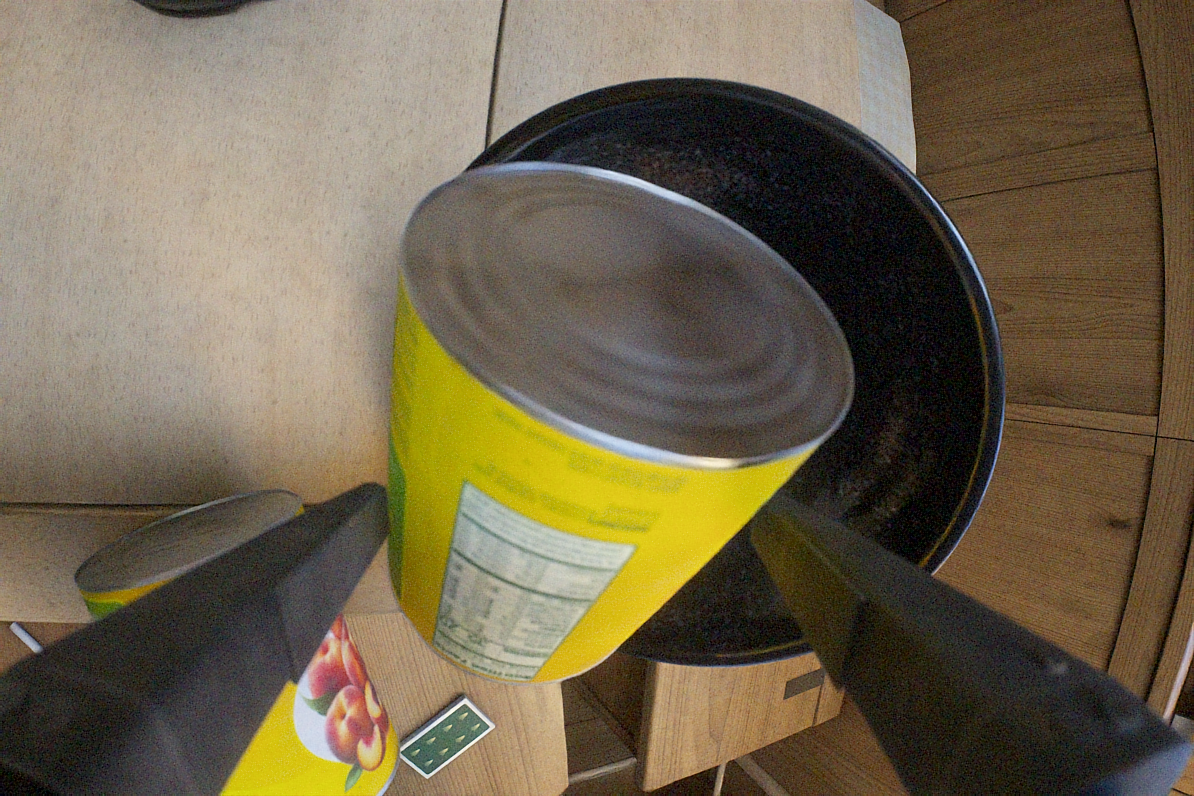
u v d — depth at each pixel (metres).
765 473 0.070
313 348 0.193
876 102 0.616
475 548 0.085
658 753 0.680
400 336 0.076
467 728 0.540
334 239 0.192
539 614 0.096
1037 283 0.619
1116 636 0.501
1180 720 0.546
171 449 0.171
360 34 0.185
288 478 0.192
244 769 0.123
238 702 0.051
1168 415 0.466
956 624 0.056
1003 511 0.661
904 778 0.051
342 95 0.186
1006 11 0.600
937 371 0.153
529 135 0.151
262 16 0.166
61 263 0.145
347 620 0.485
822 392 0.081
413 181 0.203
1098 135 0.520
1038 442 0.621
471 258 0.077
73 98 0.138
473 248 0.079
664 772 0.689
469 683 0.547
